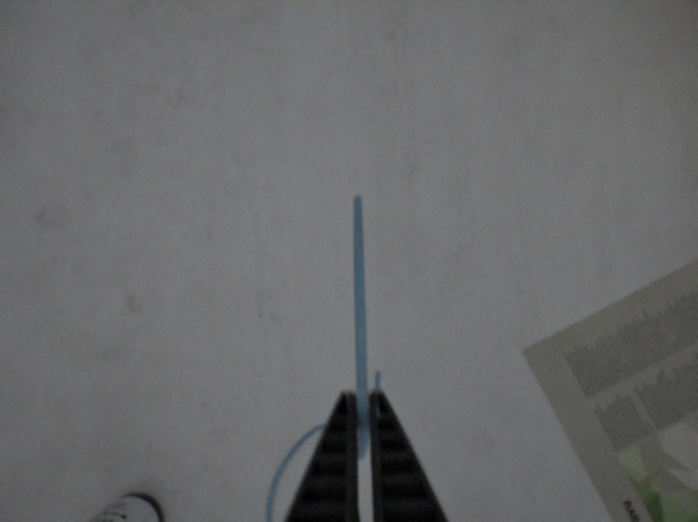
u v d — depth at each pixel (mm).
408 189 405
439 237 401
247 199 406
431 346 394
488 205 403
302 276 400
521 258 399
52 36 420
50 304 402
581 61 411
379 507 129
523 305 396
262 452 390
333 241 402
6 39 421
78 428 394
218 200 407
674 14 413
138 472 390
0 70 419
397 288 398
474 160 406
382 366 394
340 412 169
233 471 389
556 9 415
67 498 389
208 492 388
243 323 398
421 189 404
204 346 397
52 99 416
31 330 401
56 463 392
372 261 400
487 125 408
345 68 414
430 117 409
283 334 397
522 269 398
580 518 382
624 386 389
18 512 389
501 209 402
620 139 405
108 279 403
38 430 394
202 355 397
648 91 408
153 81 416
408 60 413
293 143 409
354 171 407
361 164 407
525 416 389
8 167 412
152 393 395
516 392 390
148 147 411
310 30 417
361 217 192
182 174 409
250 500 387
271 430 391
